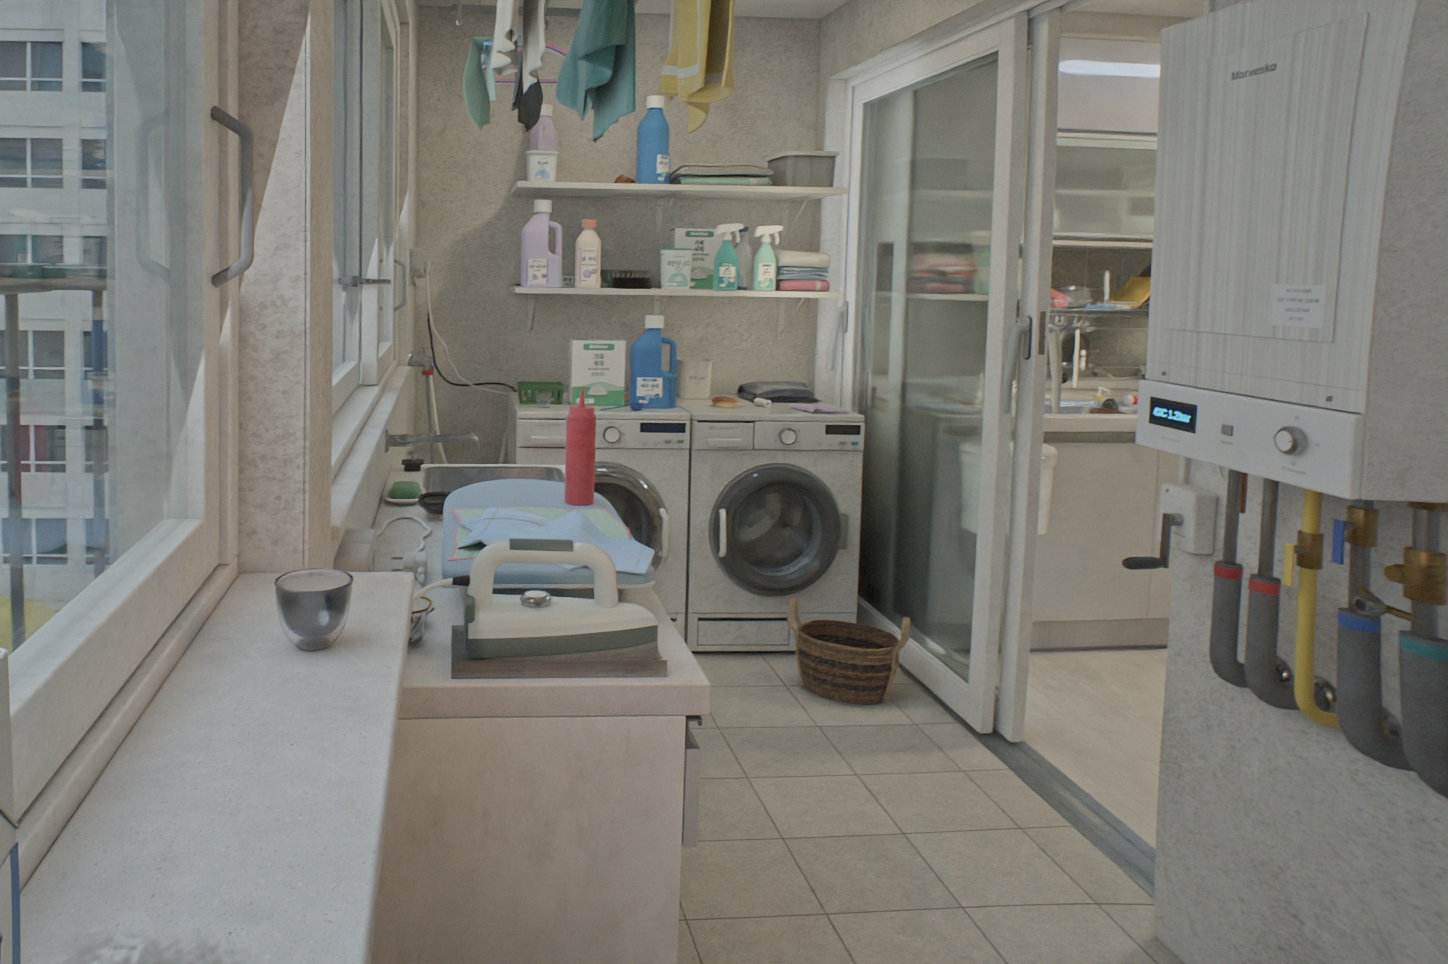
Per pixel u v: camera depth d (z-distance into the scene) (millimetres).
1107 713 3151
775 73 4129
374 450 1808
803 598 3616
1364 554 1514
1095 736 2991
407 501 2094
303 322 1052
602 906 1241
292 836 573
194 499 955
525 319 4128
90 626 668
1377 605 1473
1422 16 1328
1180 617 2026
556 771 1226
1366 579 1517
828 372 4133
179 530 911
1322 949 1764
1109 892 2228
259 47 1031
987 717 2993
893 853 2378
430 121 4051
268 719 721
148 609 779
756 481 3529
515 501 1828
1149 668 3520
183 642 845
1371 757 1536
